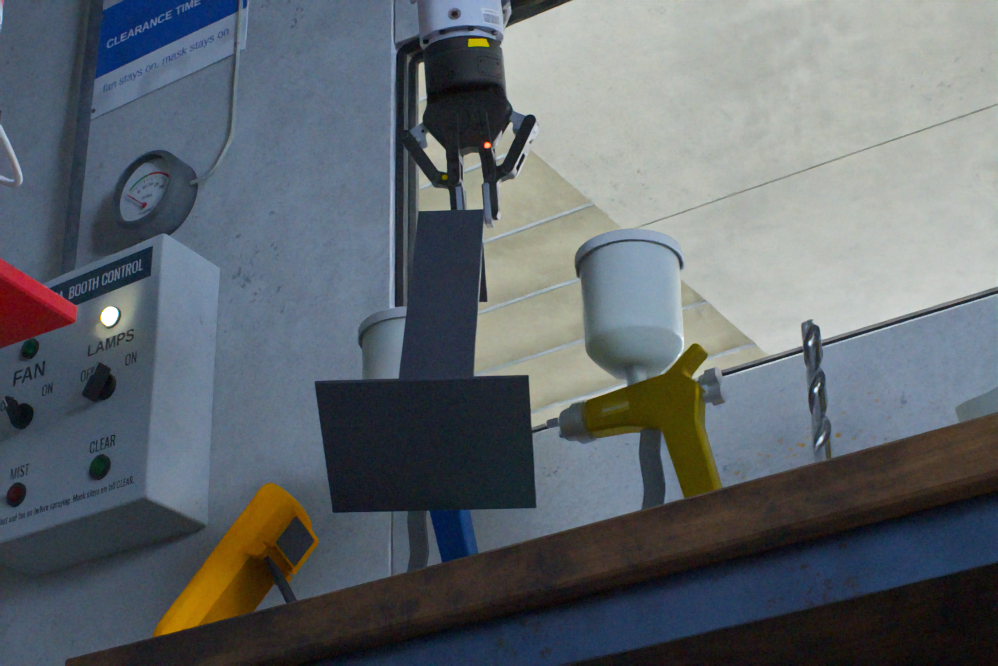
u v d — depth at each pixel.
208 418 2.327
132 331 2.313
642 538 1.367
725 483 1.894
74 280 2.417
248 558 1.677
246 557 1.676
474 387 1.505
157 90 2.663
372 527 2.126
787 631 1.494
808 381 1.474
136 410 2.253
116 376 2.297
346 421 1.528
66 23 2.862
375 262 2.286
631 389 1.769
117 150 2.660
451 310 1.596
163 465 2.228
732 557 1.348
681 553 1.344
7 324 1.111
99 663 1.622
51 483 2.289
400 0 2.450
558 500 1.999
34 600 2.392
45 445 2.323
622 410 1.763
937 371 1.810
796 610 1.304
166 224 2.502
